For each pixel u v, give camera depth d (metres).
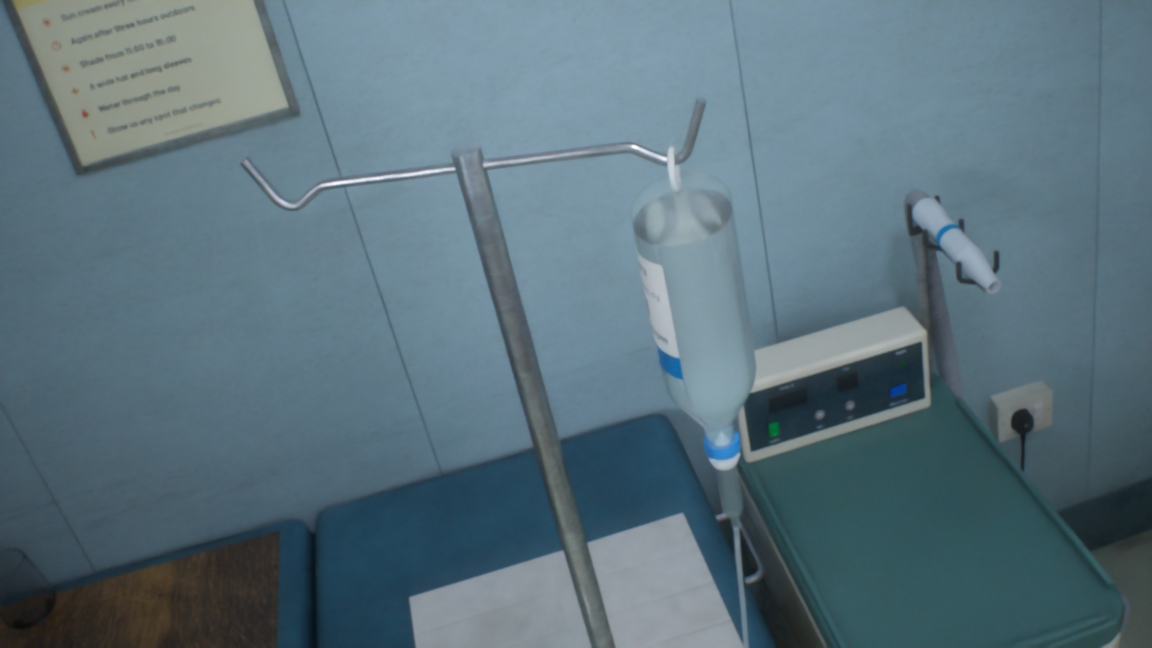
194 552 1.851
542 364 1.881
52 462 1.775
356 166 1.659
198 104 1.563
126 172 1.591
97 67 1.510
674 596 1.578
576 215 1.770
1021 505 1.596
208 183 1.624
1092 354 2.128
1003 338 2.062
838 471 1.733
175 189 1.617
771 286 1.904
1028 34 1.788
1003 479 1.647
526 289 1.811
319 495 1.908
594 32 1.642
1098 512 2.324
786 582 1.667
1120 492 2.311
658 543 1.671
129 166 1.588
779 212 1.843
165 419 1.783
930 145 1.844
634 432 1.901
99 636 1.718
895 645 1.438
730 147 1.771
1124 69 1.856
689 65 1.695
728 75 1.716
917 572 1.533
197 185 1.622
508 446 1.942
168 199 1.622
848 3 1.702
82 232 1.617
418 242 1.735
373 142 1.648
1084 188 1.948
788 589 1.666
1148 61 1.858
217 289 1.701
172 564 1.833
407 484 1.935
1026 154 1.891
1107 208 1.979
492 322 1.825
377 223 1.707
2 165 1.548
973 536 1.566
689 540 1.664
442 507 1.832
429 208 1.713
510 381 1.883
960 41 1.769
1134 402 2.212
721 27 1.678
